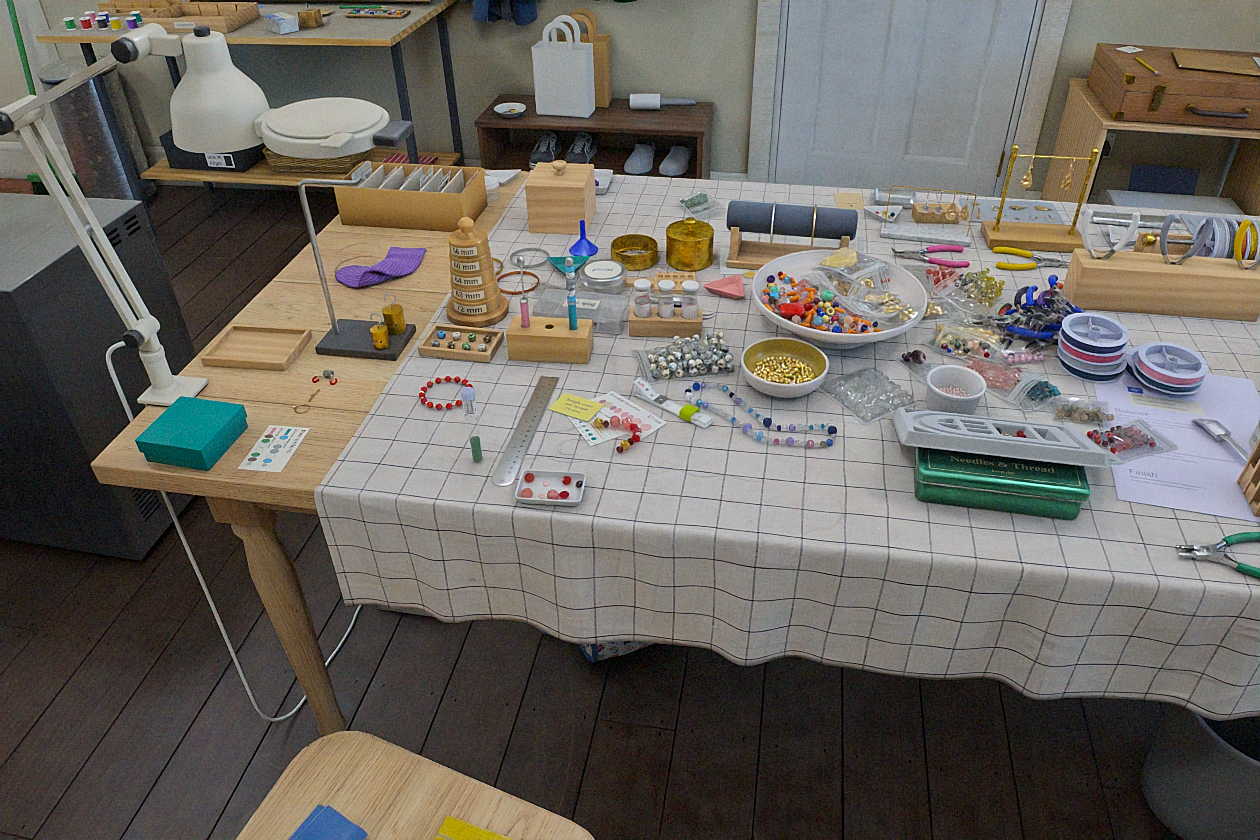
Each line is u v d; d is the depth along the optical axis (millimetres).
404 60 3207
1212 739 1283
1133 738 1581
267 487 1035
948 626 970
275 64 3297
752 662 1044
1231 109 2435
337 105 929
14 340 1589
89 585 1911
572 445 1081
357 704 1669
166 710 1660
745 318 1307
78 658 1755
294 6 2915
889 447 1069
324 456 1073
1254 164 2753
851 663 1036
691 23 2964
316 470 1053
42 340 1600
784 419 1115
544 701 1671
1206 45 2725
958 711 1637
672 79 3087
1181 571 902
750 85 3054
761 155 3178
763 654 1040
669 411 1130
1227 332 1262
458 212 1527
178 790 1529
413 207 1538
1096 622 932
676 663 1735
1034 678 987
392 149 3427
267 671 1730
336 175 3154
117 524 1862
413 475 1041
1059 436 1008
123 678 1718
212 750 1592
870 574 947
